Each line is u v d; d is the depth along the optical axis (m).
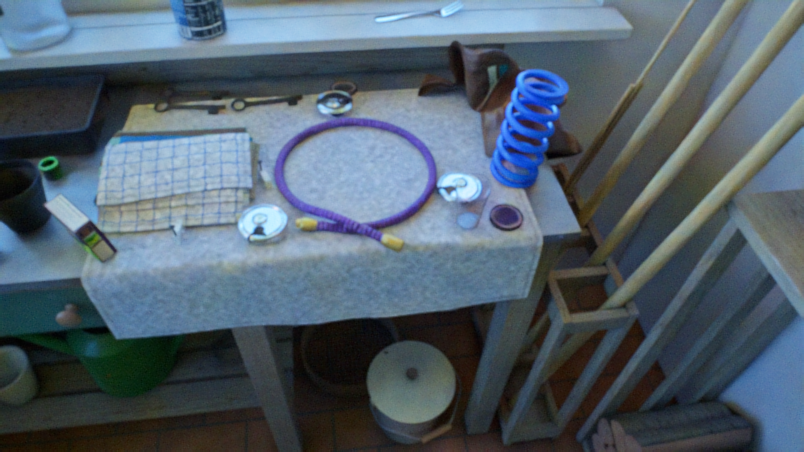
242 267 0.765
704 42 0.802
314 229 0.795
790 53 1.064
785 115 0.670
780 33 0.676
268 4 1.058
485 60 0.928
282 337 1.399
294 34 0.985
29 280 0.732
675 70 1.253
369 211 0.835
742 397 1.281
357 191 0.862
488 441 1.456
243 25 1.002
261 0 1.056
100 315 0.832
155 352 1.243
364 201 0.848
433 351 1.401
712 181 1.329
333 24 1.014
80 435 1.423
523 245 0.816
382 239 0.775
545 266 0.921
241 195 0.816
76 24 0.989
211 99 1.017
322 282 0.810
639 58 1.214
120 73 1.020
